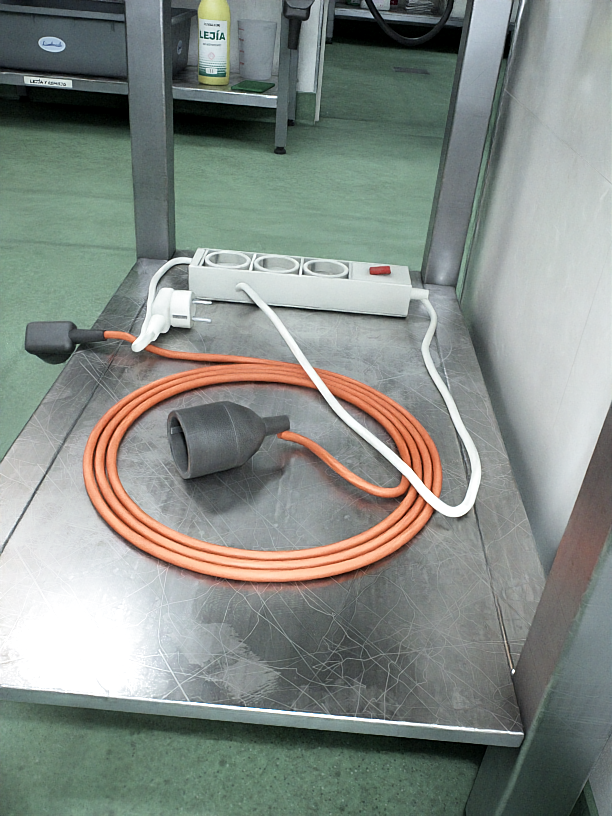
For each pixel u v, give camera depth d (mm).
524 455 592
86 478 493
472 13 704
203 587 427
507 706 374
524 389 609
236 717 365
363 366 670
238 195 1666
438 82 3448
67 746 516
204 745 524
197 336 695
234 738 531
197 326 713
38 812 476
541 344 575
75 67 1969
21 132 2011
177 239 1394
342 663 389
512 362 652
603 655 324
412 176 1930
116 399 591
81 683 366
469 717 367
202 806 487
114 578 427
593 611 309
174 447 520
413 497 501
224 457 495
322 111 2606
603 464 299
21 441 533
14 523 460
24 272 1208
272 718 364
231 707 362
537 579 454
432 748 536
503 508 510
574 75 553
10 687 362
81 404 581
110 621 401
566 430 503
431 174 1963
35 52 1952
